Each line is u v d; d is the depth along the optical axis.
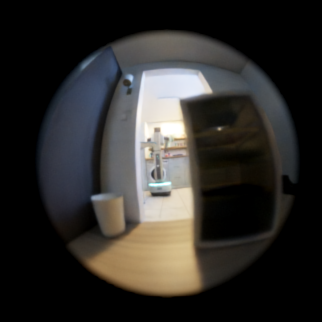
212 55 0.733
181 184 2.153
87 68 0.300
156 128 1.952
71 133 0.355
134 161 0.681
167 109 2.408
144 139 2.328
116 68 0.697
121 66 0.887
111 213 0.410
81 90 0.345
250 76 0.746
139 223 0.596
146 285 0.120
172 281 0.140
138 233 0.464
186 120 0.384
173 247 0.334
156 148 1.685
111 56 0.499
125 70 0.913
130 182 0.657
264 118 0.238
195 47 0.645
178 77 1.318
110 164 0.679
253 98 0.257
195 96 0.377
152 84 1.463
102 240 0.326
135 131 0.720
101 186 0.651
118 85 0.839
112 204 0.426
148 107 2.229
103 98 0.636
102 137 0.711
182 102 0.401
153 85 1.494
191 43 0.582
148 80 1.342
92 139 0.573
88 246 0.239
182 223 0.579
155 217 0.717
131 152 0.692
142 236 0.434
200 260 0.223
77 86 0.295
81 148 0.456
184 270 0.186
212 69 0.914
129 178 0.662
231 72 0.937
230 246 0.248
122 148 0.698
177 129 2.986
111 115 0.755
